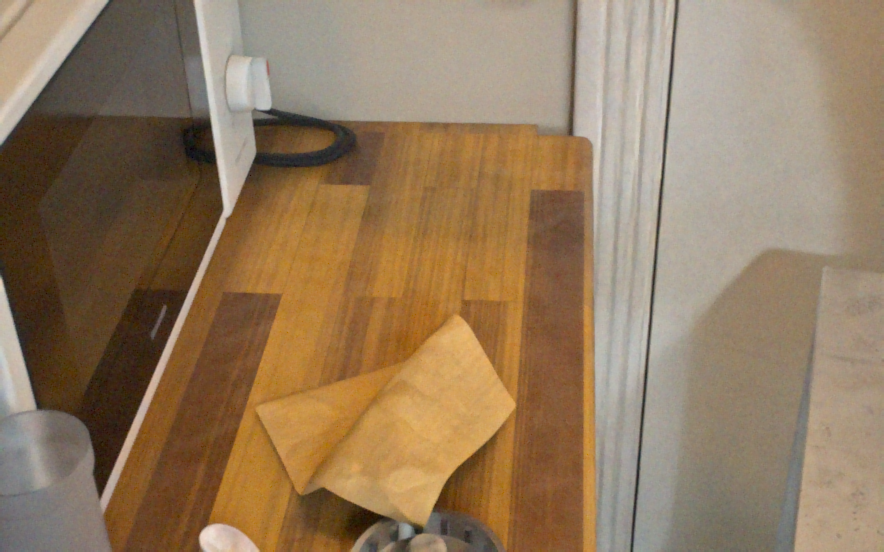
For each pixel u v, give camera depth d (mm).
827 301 931
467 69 1047
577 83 1025
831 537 746
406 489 669
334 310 865
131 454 755
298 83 1068
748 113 1047
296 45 1049
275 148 1046
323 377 808
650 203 1089
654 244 1127
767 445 1248
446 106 1068
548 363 813
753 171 1078
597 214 1099
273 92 1075
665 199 1101
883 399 842
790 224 1104
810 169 1072
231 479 736
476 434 707
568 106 1058
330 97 1073
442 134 1058
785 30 1004
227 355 828
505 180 996
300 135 1063
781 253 1121
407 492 669
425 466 673
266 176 1011
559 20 1015
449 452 684
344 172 1012
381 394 711
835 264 1122
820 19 996
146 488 732
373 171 1012
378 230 943
